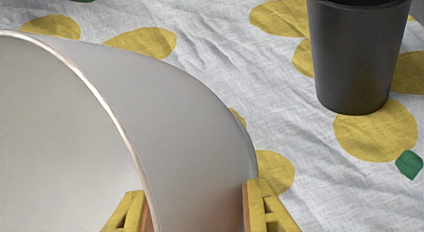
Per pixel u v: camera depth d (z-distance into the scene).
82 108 0.214
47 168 0.218
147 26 0.644
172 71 0.183
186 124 0.168
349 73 0.525
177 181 0.158
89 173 0.222
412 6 0.647
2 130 0.208
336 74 0.530
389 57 0.523
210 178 0.168
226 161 0.175
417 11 0.642
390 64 0.529
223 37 0.627
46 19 0.659
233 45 0.619
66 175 0.220
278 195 0.500
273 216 0.161
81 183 0.222
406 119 0.546
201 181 0.165
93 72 0.158
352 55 0.515
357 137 0.535
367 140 0.533
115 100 0.155
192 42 0.624
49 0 0.681
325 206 0.492
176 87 0.176
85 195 0.222
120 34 0.638
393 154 0.522
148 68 0.175
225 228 0.172
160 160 0.155
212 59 0.607
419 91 0.567
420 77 0.579
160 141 0.158
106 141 0.221
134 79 0.166
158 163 0.154
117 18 0.655
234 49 0.615
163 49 0.619
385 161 0.517
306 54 0.606
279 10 0.651
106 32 0.641
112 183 0.224
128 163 0.223
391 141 0.531
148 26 0.644
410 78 0.578
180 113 0.169
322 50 0.525
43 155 0.216
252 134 0.543
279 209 0.163
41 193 0.218
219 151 0.174
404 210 0.486
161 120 0.162
